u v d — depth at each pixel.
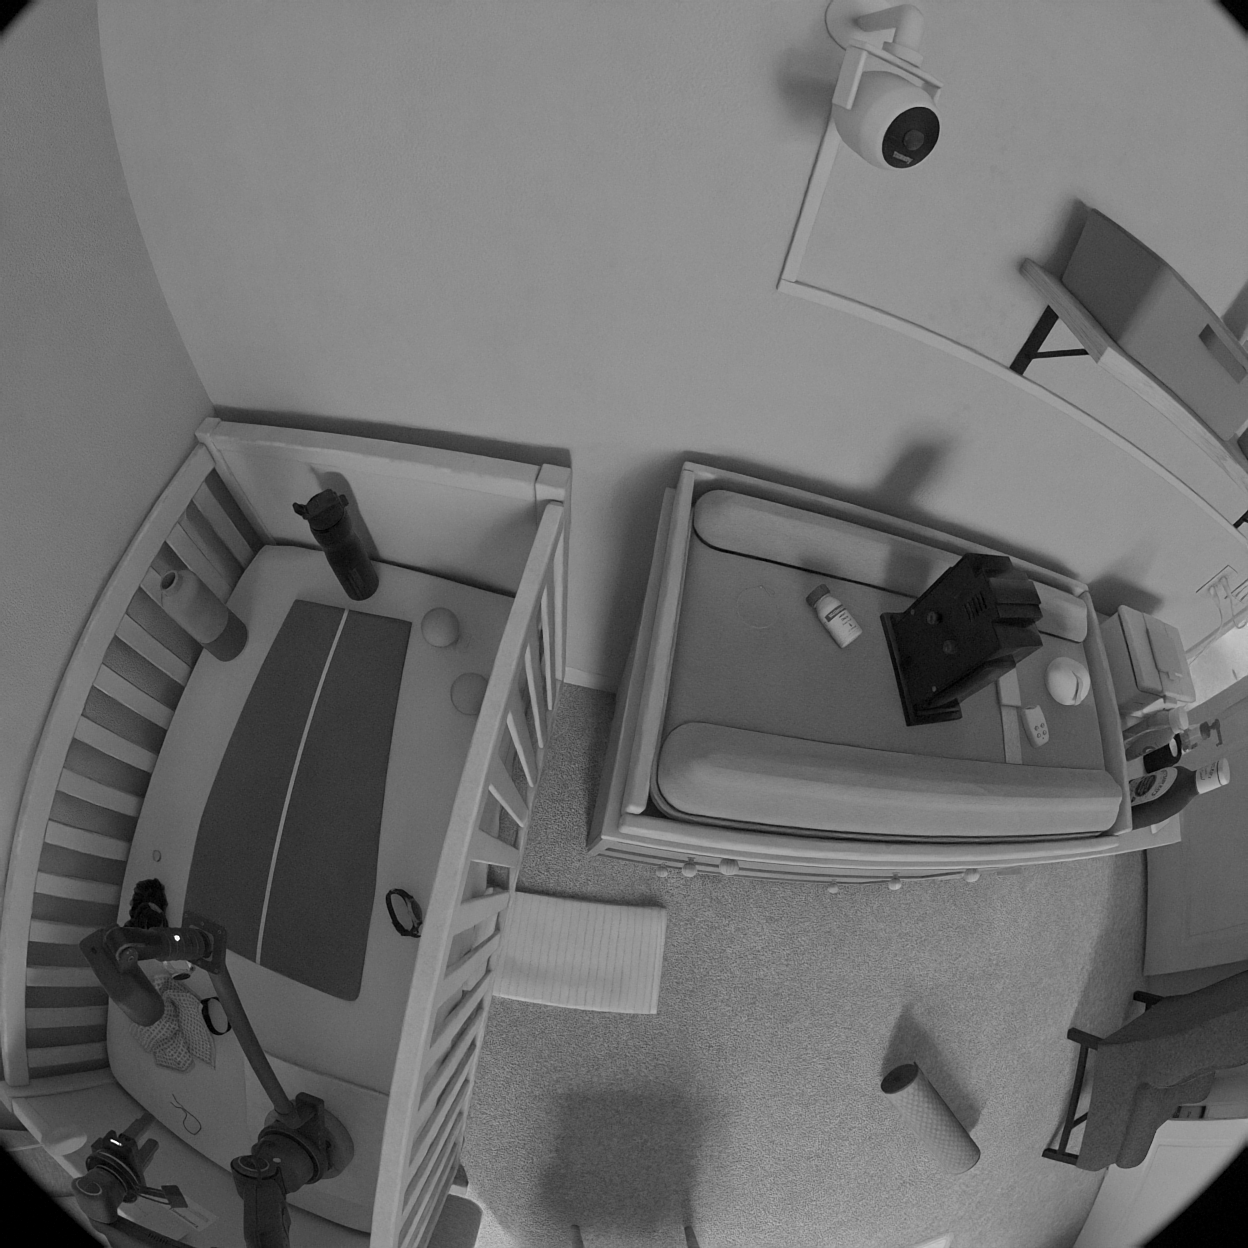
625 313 0.560
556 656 1.200
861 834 0.502
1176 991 0.767
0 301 0.222
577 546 0.976
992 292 0.413
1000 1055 0.927
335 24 0.247
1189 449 0.434
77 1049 0.257
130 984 0.195
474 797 0.512
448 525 0.844
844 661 0.599
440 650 0.893
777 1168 0.782
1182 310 0.208
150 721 0.718
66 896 0.392
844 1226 0.606
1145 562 0.646
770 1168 0.783
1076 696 0.548
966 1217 0.508
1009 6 0.143
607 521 0.898
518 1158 0.776
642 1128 0.867
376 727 0.796
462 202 0.455
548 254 0.506
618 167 0.408
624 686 1.075
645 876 1.272
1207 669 1.927
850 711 0.565
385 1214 0.217
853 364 0.551
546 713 1.269
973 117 0.264
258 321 0.605
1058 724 0.579
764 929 1.211
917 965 1.145
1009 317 0.429
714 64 0.299
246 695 0.788
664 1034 1.034
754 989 1.115
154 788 0.655
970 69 0.223
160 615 0.737
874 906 1.252
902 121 0.194
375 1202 0.225
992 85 0.226
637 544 0.938
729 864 0.616
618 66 0.313
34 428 0.365
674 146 0.380
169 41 0.181
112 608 0.568
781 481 0.742
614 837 0.515
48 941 0.312
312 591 0.918
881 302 0.473
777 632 0.610
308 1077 0.450
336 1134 0.382
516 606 0.636
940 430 0.592
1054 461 0.564
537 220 0.470
